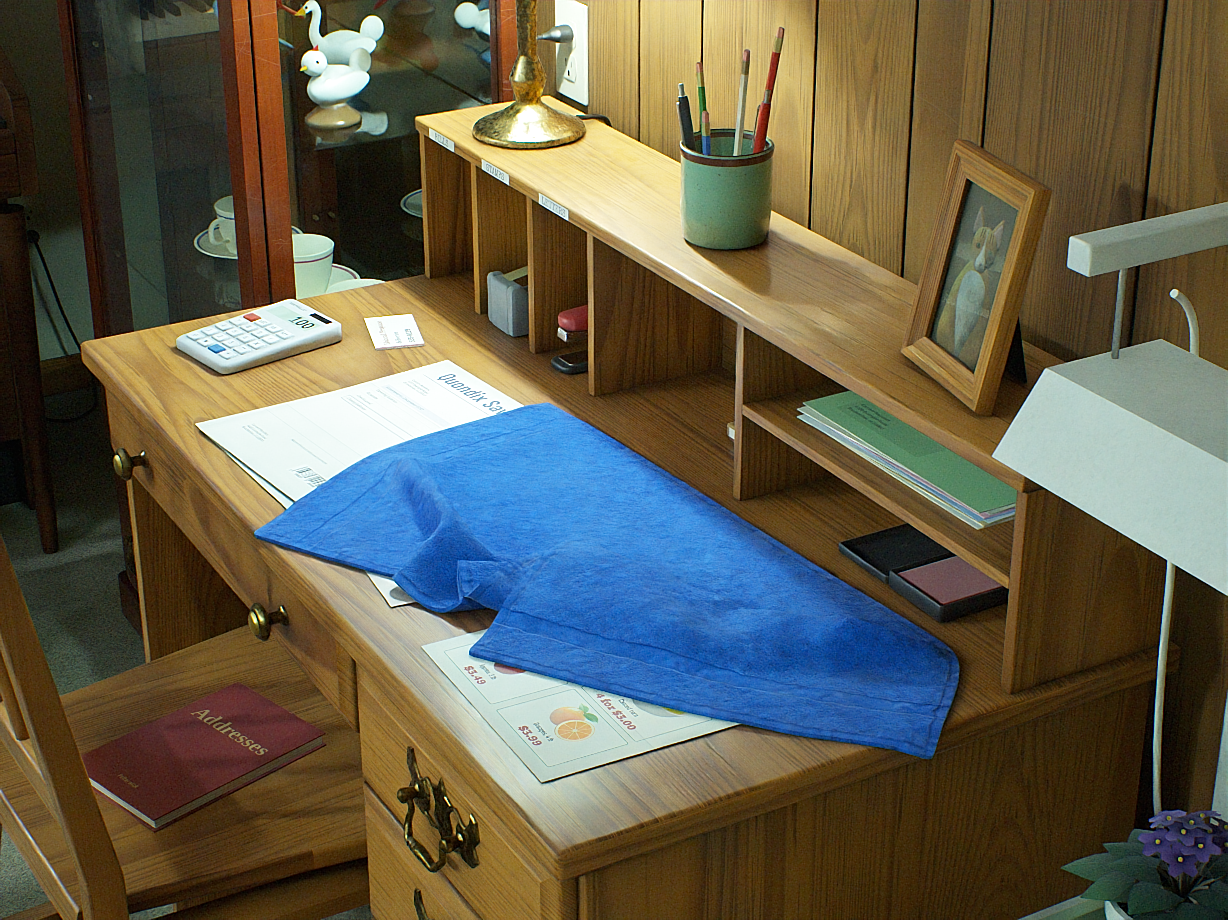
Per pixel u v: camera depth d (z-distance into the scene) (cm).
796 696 167.4
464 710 166.9
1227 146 166.1
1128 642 173.1
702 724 164.7
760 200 201.5
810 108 213.5
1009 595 165.8
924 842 170.7
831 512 196.2
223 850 203.6
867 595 182.6
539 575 181.1
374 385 221.1
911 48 197.5
